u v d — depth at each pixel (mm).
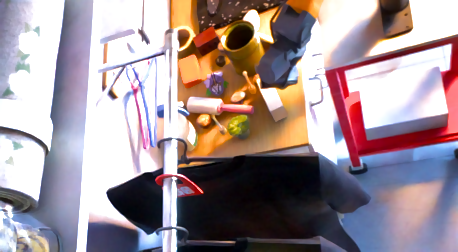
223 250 1079
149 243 1498
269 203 1117
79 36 723
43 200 651
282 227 1278
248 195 1089
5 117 600
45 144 646
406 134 2035
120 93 1470
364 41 1557
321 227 1249
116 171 1378
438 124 1971
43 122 627
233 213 1176
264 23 1731
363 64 1570
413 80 1993
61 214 630
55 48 685
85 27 724
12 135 602
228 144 1636
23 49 643
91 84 689
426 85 1966
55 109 697
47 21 673
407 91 1989
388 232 2149
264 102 1629
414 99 1967
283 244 909
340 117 1842
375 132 2031
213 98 1722
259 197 1100
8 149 595
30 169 606
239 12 1770
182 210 1174
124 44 1542
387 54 1525
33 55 646
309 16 1233
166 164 907
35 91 634
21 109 609
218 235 1331
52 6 687
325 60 1592
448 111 1999
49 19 677
